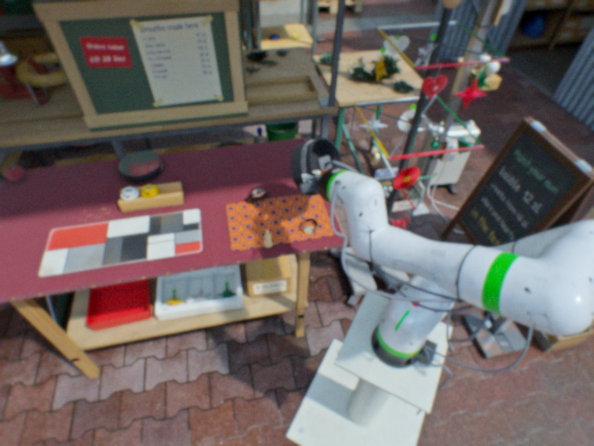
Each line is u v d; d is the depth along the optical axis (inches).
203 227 54.10
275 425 65.26
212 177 61.50
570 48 175.14
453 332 77.70
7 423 64.67
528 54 169.75
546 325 25.76
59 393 68.12
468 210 86.62
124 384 69.40
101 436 63.61
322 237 53.27
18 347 73.75
